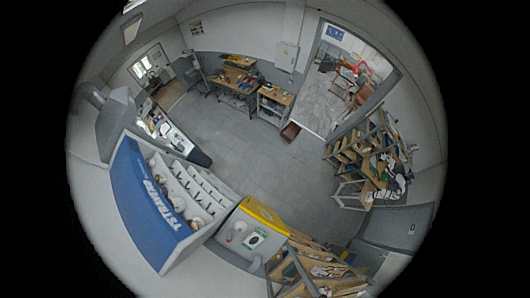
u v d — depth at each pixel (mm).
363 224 1382
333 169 2074
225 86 1913
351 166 1764
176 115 2691
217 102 2778
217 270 396
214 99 2828
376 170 1151
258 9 652
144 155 601
